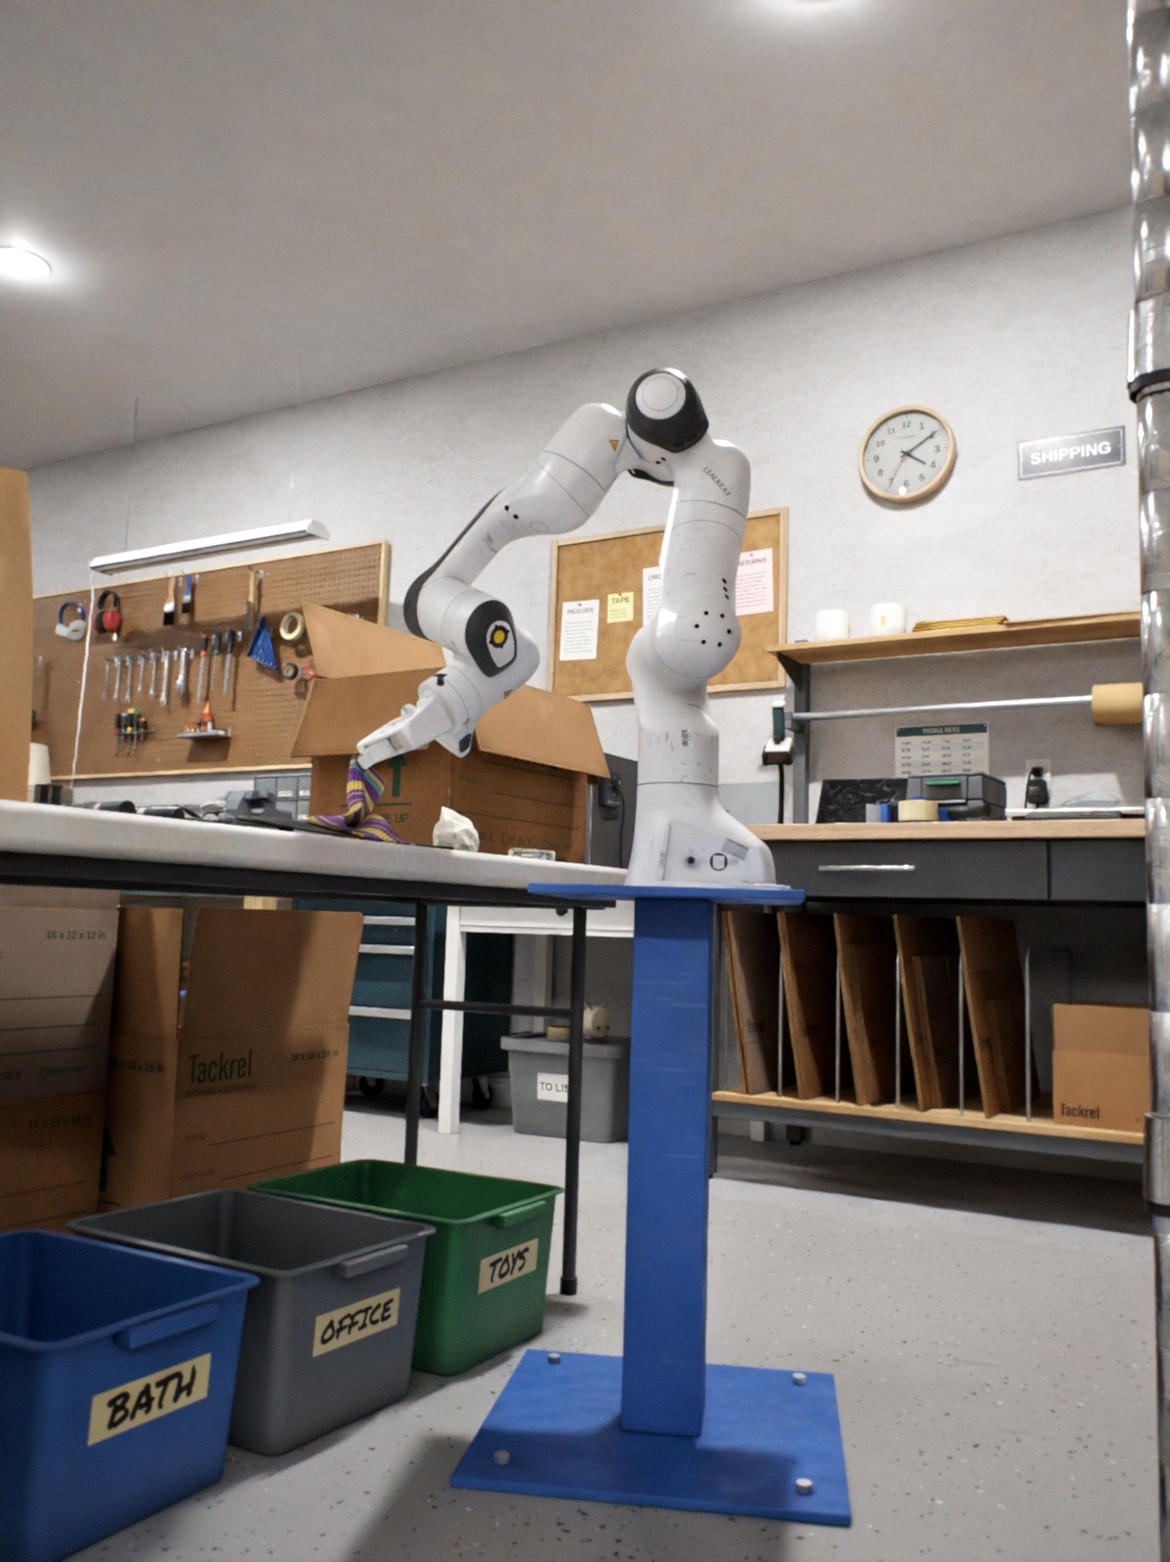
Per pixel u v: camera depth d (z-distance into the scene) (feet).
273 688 16.985
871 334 13.338
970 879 9.841
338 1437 5.142
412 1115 7.896
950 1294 7.458
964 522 12.609
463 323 14.985
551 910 12.221
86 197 12.572
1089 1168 11.320
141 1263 5.112
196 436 18.453
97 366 16.473
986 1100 9.647
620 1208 9.466
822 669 13.183
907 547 12.874
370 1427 5.253
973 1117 9.715
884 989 10.974
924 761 12.530
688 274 13.705
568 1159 7.301
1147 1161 1.940
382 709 6.872
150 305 14.772
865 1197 10.125
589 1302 7.085
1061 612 12.040
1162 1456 1.889
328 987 8.443
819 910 12.900
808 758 13.036
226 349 15.864
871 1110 10.020
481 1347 6.036
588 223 12.767
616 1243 8.419
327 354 15.919
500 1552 4.243
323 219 12.840
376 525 16.507
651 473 6.051
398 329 15.187
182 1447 4.525
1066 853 9.508
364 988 13.740
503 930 12.487
